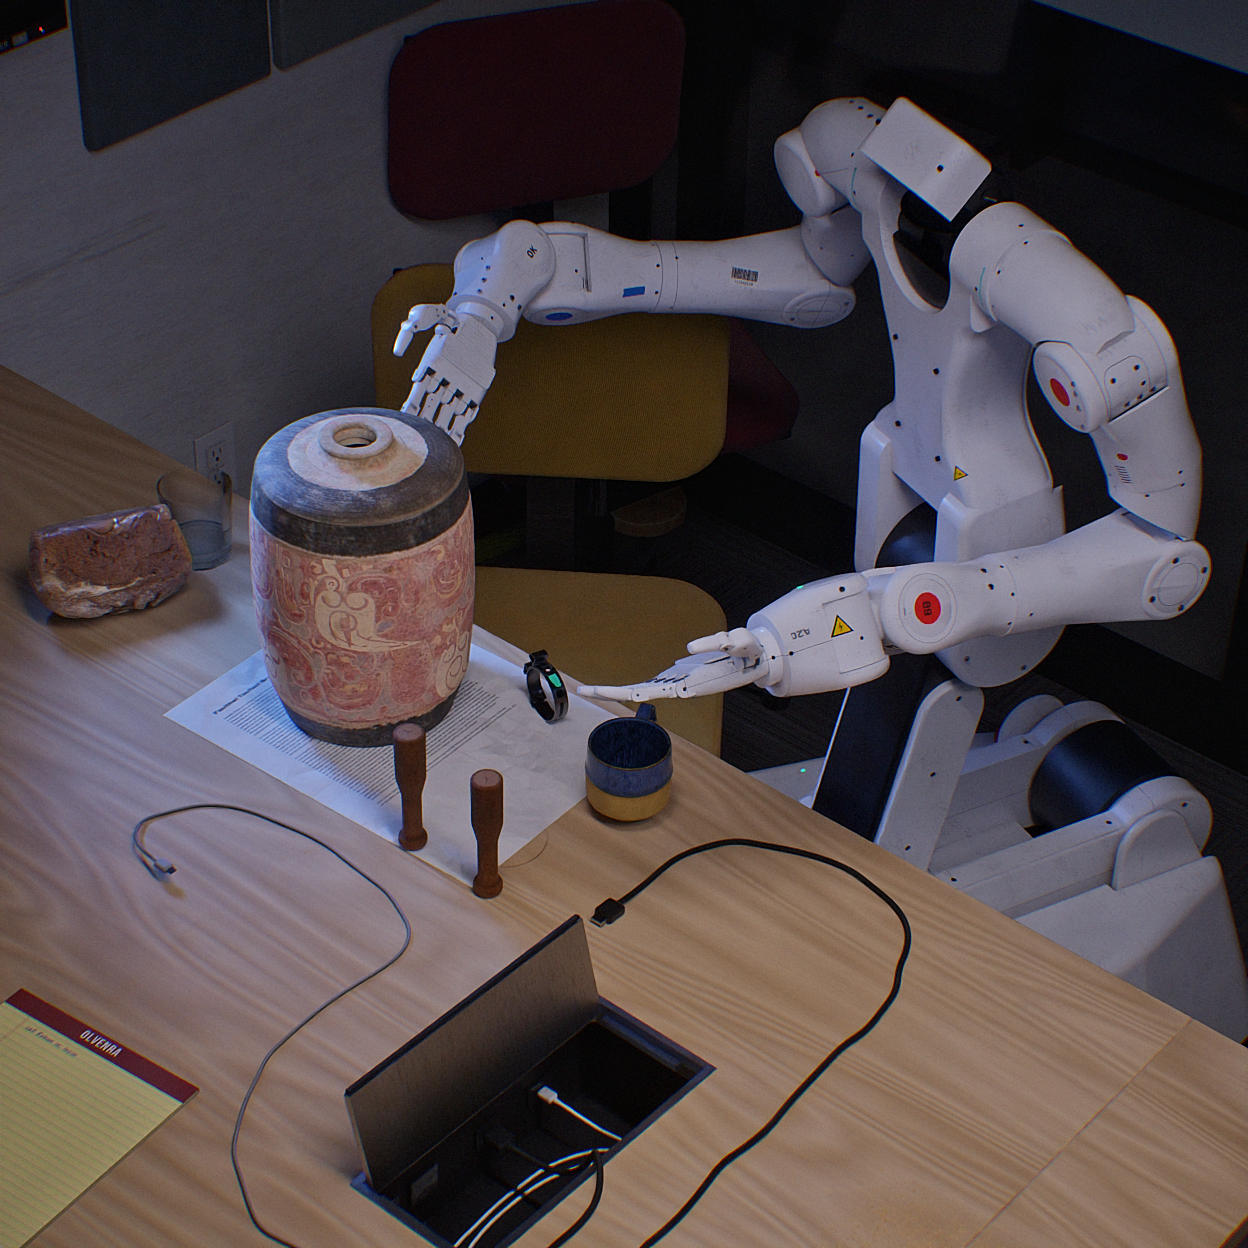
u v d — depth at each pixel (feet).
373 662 9.106
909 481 9.616
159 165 11.752
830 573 14.453
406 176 12.756
